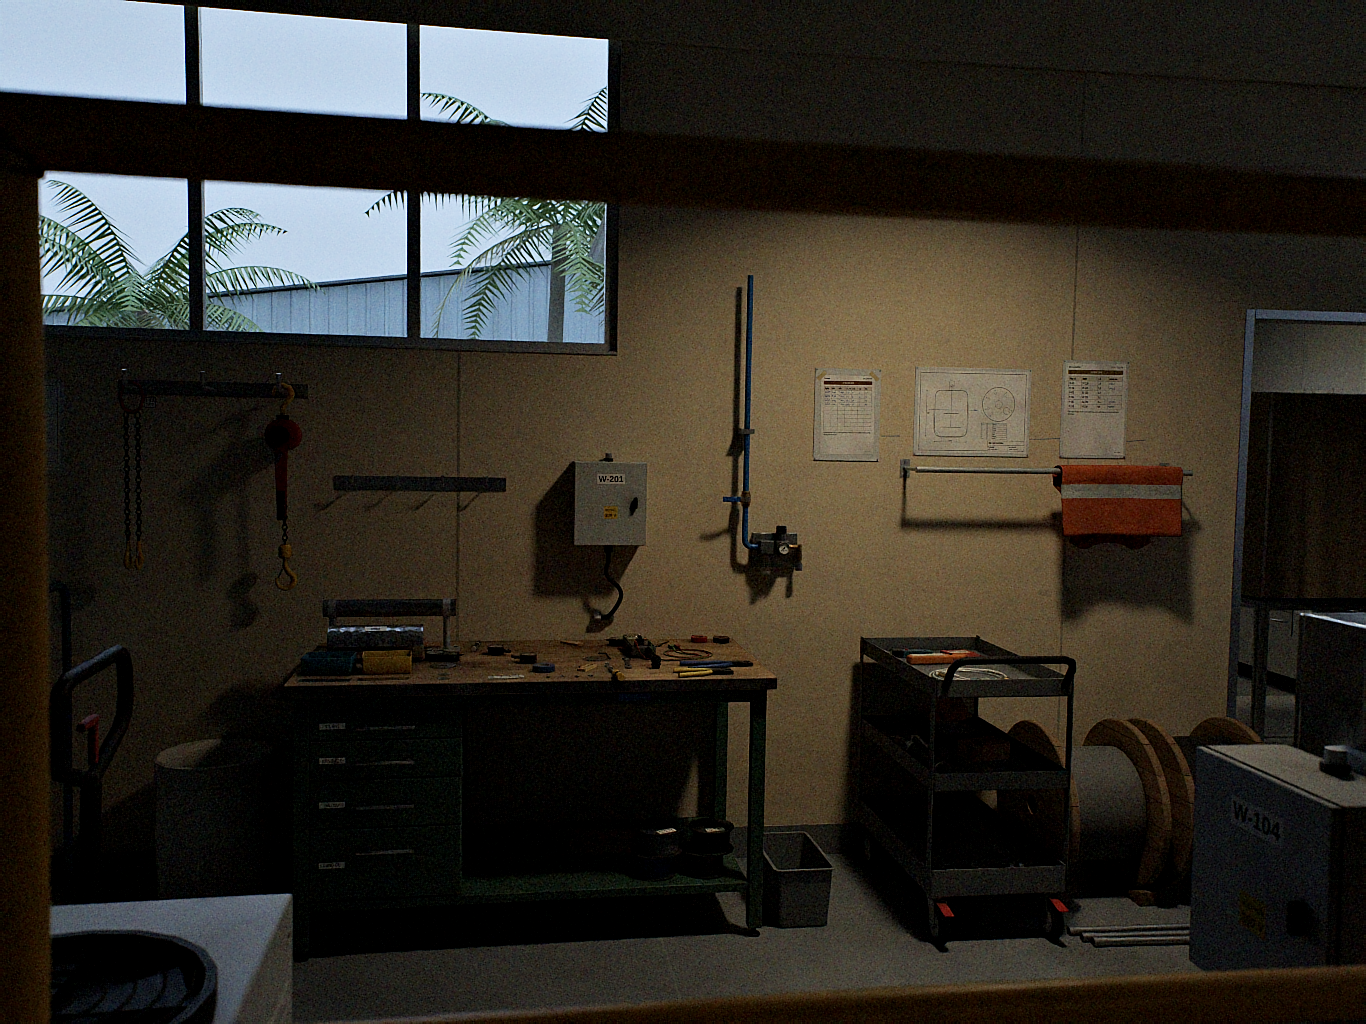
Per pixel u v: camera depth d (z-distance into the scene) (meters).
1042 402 4.503
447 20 4.046
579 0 4.111
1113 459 4.564
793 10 4.232
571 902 3.976
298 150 0.638
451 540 4.182
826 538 4.402
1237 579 4.676
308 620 4.122
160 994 1.069
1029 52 4.382
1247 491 5.474
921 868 3.754
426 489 4.153
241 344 4.028
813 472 4.378
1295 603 5.453
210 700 4.087
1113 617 4.607
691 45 4.197
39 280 0.639
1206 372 4.602
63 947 1.188
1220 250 4.578
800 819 4.457
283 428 3.904
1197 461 4.621
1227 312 4.599
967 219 0.719
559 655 3.949
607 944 3.657
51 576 3.980
